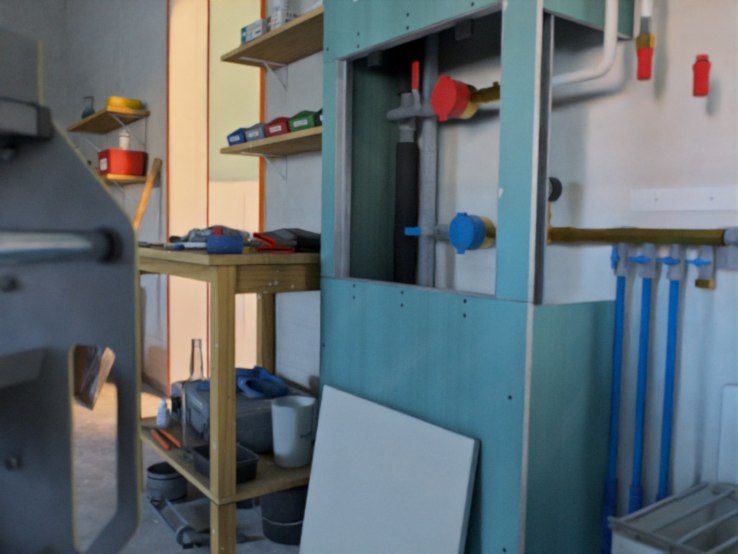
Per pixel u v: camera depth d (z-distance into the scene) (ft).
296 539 5.816
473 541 3.905
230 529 4.990
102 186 1.883
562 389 3.755
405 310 4.363
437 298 4.106
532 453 3.634
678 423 3.791
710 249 3.398
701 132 3.636
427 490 4.061
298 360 7.319
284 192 7.469
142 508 6.532
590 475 3.981
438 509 3.965
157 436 6.216
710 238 3.358
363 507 4.534
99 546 1.966
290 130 6.224
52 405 1.995
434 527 3.971
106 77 13.322
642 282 3.704
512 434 3.638
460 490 3.844
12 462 2.037
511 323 3.623
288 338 7.488
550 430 3.715
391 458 4.370
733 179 3.504
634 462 3.766
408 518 4.162
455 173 5.228
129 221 1.855
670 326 3.570
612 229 3.836
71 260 1.727
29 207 1.979
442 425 4.100
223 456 4.916
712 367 3.623
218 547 4.941
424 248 5.161
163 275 10.830
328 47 5.022
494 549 3.769
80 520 6.226
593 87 4.187
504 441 3.687
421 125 5.541
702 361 3.668
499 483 3.725
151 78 11.069
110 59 13.058
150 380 11.537
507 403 3.662
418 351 4.267
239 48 6.830
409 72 5.248
